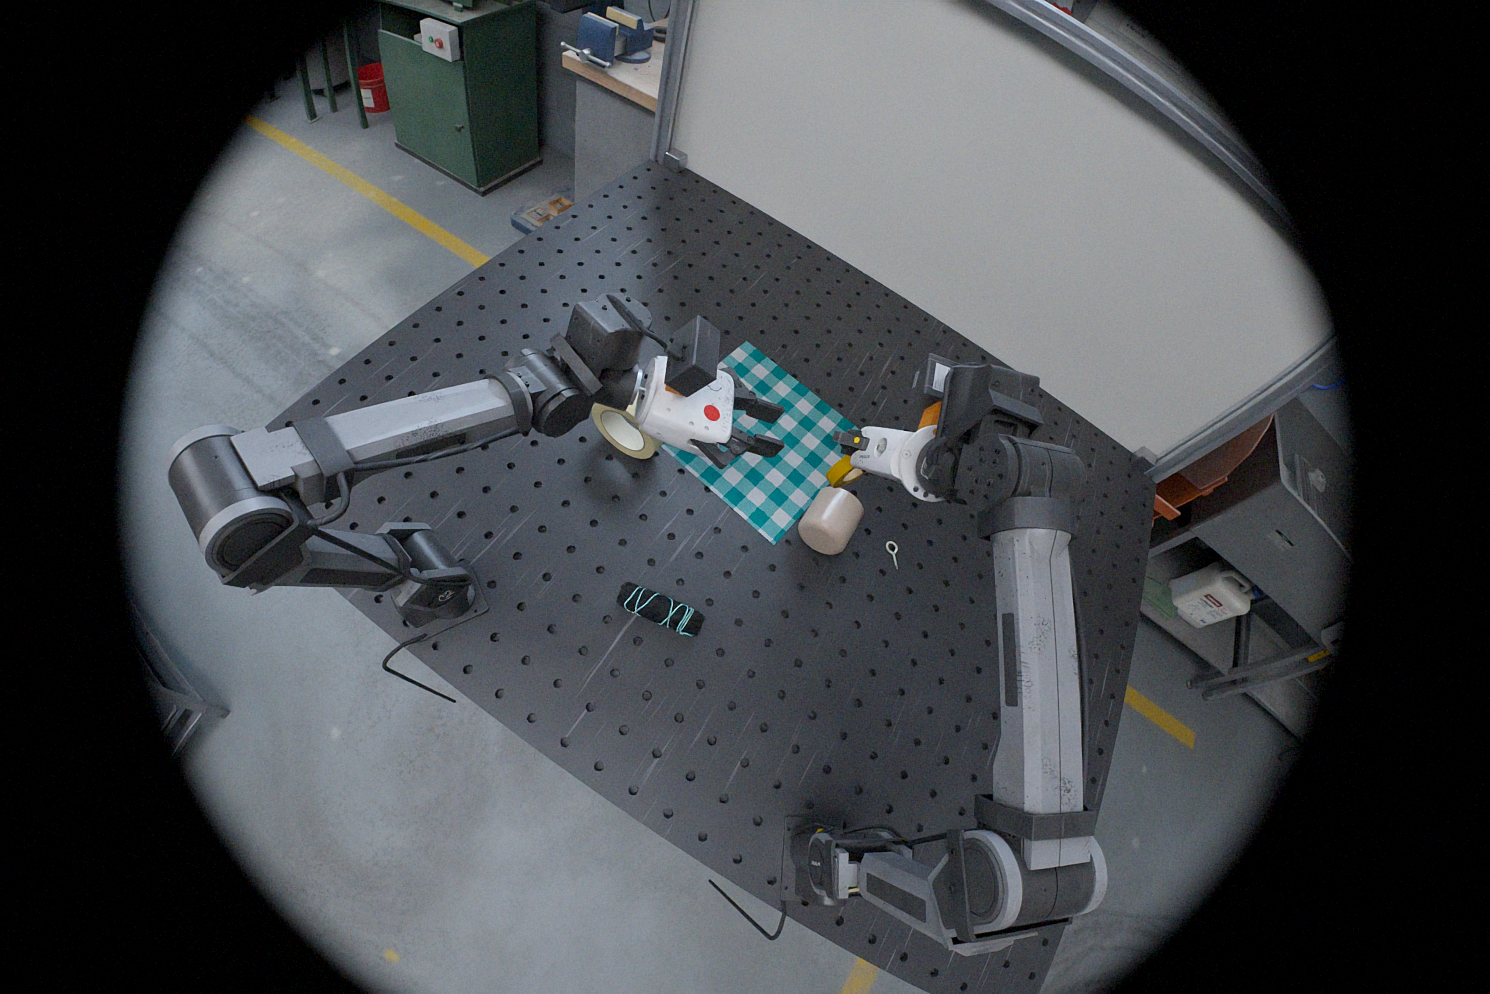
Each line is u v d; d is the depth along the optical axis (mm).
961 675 819
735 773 684
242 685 1258
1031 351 1130
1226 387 942
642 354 954
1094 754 808
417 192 2189
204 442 302
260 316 1748
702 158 1200
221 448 307
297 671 1315
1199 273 838
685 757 679
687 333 541
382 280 1939
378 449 374
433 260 2037
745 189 1206
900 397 1056
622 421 852
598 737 666
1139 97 704
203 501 287
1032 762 316
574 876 1271
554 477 810
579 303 499
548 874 1259
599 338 497
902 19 804
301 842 1139
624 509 813
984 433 420
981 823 338
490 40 1779
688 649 742
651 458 864
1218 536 1444
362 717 1311
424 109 2022
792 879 635
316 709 1288
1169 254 847
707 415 594
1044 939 669
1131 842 1624
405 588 529
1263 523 1327
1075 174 844
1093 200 858
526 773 1354
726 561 814
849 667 784
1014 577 356
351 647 1379
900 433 521
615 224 1093
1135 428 1117
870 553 879
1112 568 992
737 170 1180
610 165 1591
